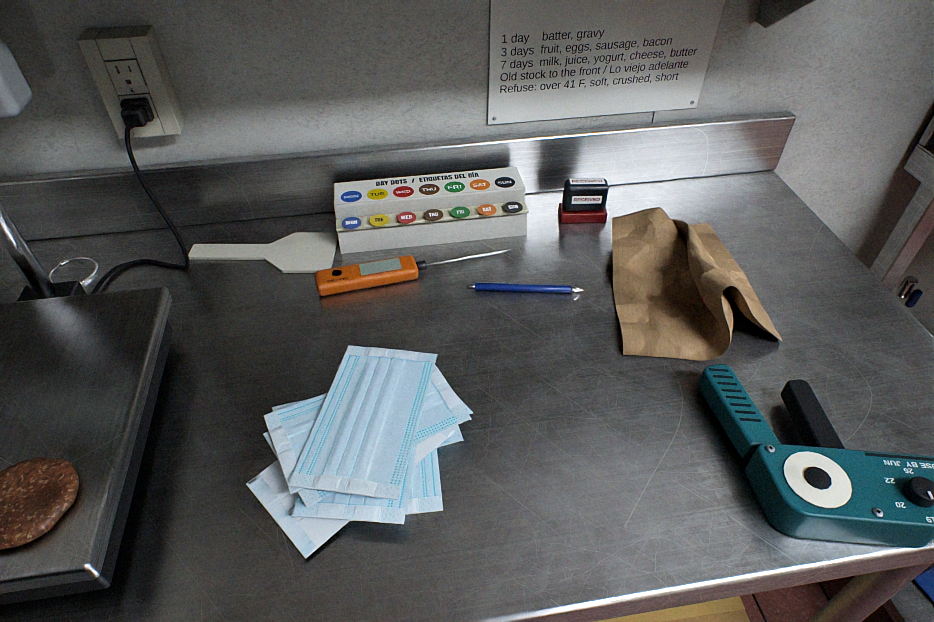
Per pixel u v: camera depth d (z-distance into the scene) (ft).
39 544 1.492
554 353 2.242
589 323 2.350
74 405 1.789
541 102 2.719
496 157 2.805
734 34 2.654
